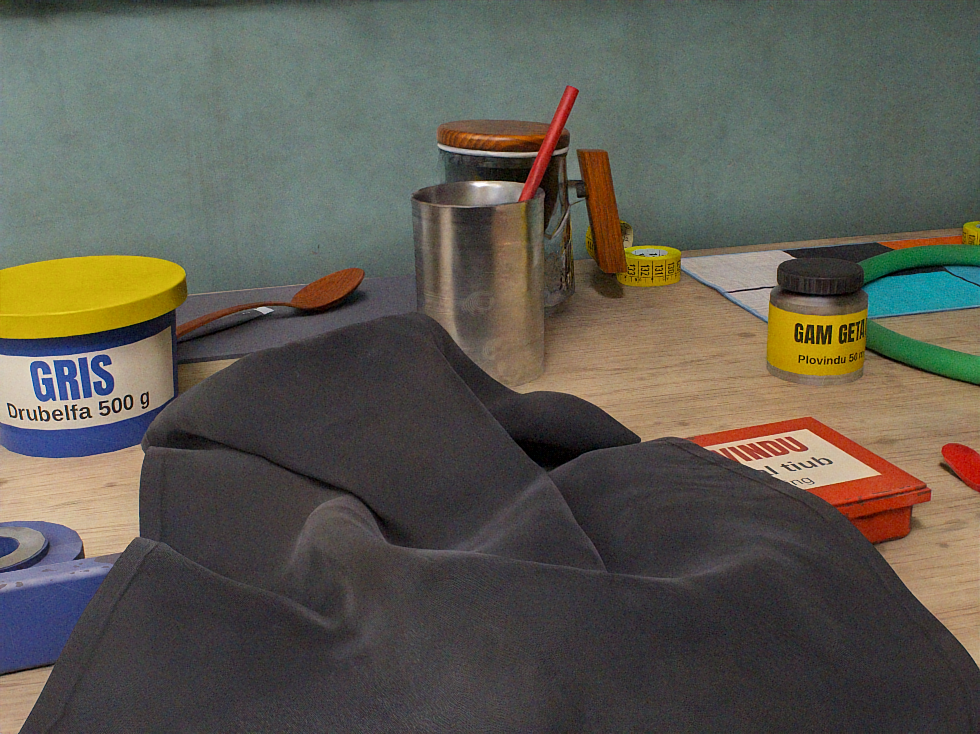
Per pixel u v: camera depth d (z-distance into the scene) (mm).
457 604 398
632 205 970
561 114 688
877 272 868
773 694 396
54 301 598
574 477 525
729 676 396
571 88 686
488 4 896
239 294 887
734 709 391
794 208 1003
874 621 428
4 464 608
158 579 425
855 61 976
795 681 400
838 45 969
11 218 864
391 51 890
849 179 1007
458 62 904
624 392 680
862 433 614
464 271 667
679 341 763
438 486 508
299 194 907
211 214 896
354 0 873
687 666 396
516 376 692
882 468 511
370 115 901
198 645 416
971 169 1031
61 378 597
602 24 920
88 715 391
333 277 865
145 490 504
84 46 840
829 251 966
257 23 863
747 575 417
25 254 874
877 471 508
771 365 699
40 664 429
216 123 877
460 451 512
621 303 847
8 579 421
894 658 413
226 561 494
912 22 977
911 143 1010
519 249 670
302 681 416
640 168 962
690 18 934
